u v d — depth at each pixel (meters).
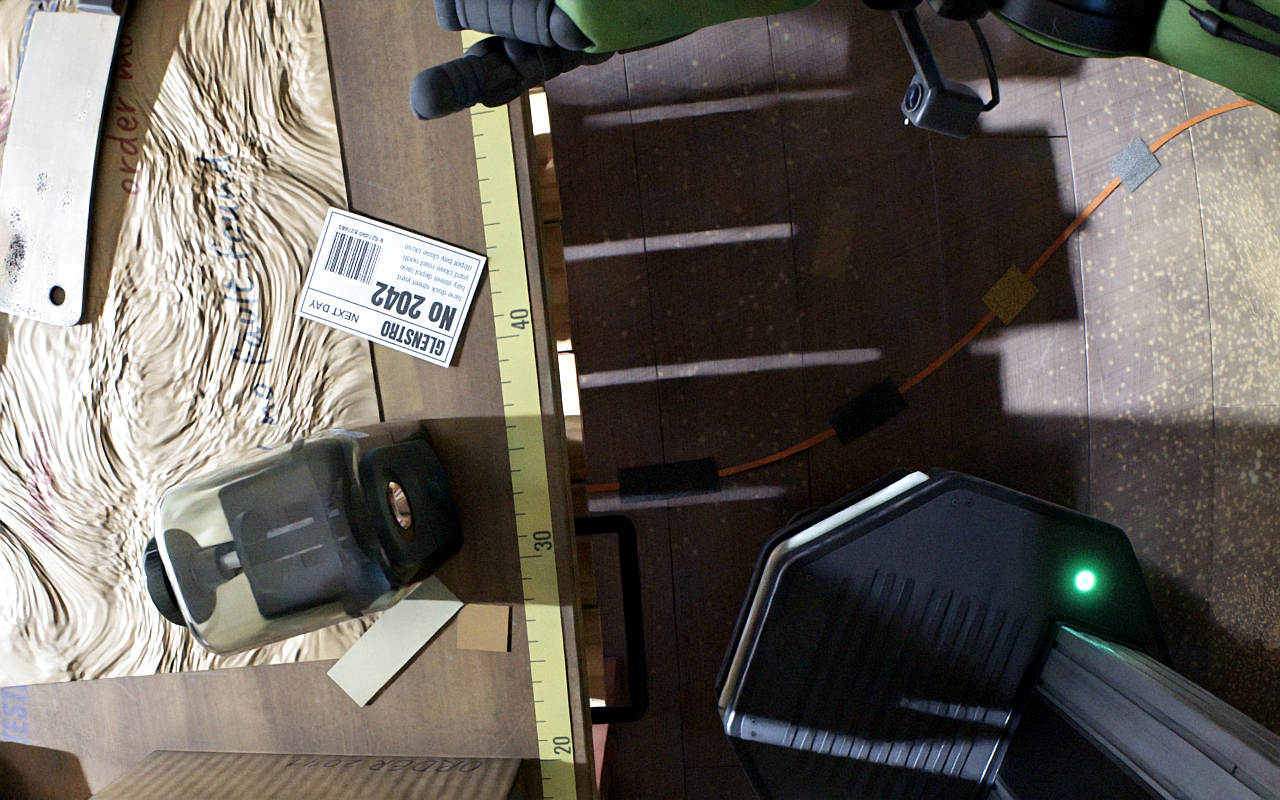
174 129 0.409
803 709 1.021
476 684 0.445
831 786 1.037
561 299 0.934
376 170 0.397
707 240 1.154
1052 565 0.930
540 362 0.404
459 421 0.417
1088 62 0.990
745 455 1.209
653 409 1.219
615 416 1.231
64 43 0.400
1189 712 0.658
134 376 0.442
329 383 0.424
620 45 0.260
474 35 0.374
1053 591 0.935
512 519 0.423
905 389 1.145
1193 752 0.638
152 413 0.445
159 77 0.404
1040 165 1.041
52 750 0.505
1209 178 0.987
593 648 1.015
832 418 1.173
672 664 1.295
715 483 1.224
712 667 1.285
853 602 0.984
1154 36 0.236
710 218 1.146
